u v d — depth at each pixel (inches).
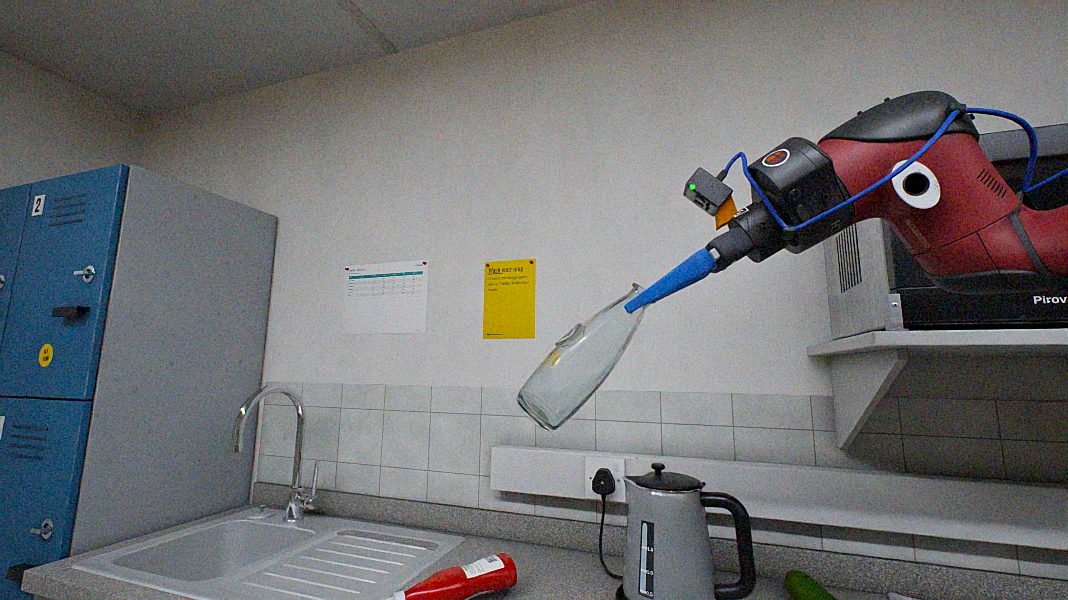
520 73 51.98
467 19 53.06
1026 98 36.05
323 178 59.63
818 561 35.56
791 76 42.17
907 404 35.45
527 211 49.10
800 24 42.59
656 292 18.36
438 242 52.27
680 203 43.82
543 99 50.49
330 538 44.30
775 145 41.74
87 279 43.37
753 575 28.50
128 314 44.52
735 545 37.57
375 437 50.88
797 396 37.98
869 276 28.67
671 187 44.33
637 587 29.60
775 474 36.15
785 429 37.92
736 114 43.31
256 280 57.62
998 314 23.26
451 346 49.73
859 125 16.68
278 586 34.50
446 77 55.40
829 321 38.26
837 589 34.66
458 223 51.76
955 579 32.74
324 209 58.77
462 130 53.47
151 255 46.62
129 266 44.77
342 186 58.34
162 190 47.84
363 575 36.48
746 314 40.45
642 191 45.23
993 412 33.68
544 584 34.94
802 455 37.25
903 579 33.70
